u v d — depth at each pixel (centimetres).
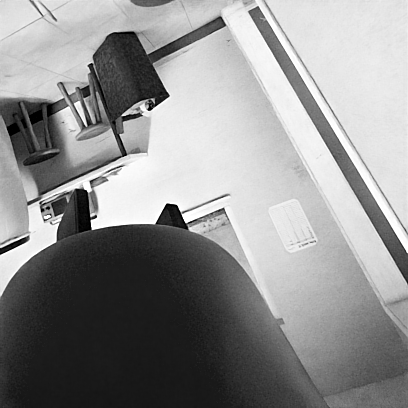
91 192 239.8
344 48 74.3
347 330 181.3
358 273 185.1
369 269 173.7
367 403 163.9
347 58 75.3
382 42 58.6
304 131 196.1
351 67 75.5
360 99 79.2
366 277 183.7
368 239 176.5
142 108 187.5
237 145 217.6
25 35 157.3
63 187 203.8
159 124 235.7
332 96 97.0
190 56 239.5
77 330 5.4
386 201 94.3
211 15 229.2
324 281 188.8
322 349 182.7
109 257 6.7
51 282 6.3
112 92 191.5
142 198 228.3
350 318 182.0
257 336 6.1
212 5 214.1
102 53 196.8
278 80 206.3
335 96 94.6
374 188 96.2
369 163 94.2
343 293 185.2
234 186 212.9
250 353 5.6
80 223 8.8
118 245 7.0
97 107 228.5
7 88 203.4
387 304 168.6
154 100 196.3
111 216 231.9
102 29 183.2
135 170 233.8
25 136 241.1
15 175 192.2
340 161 198.8
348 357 178.8
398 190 83.5
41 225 245.6
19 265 244.1
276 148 210.5
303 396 5.5
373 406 161.1
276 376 5.5
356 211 180.6
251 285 7.8
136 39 198.4
